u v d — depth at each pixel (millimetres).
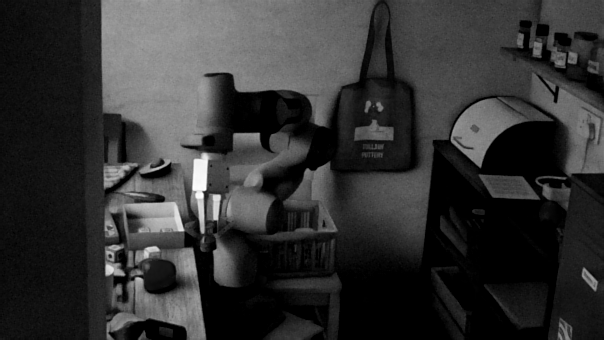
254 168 3220
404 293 3583
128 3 3046
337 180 3380
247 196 2258
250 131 2146
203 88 2076
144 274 2165
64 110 511
